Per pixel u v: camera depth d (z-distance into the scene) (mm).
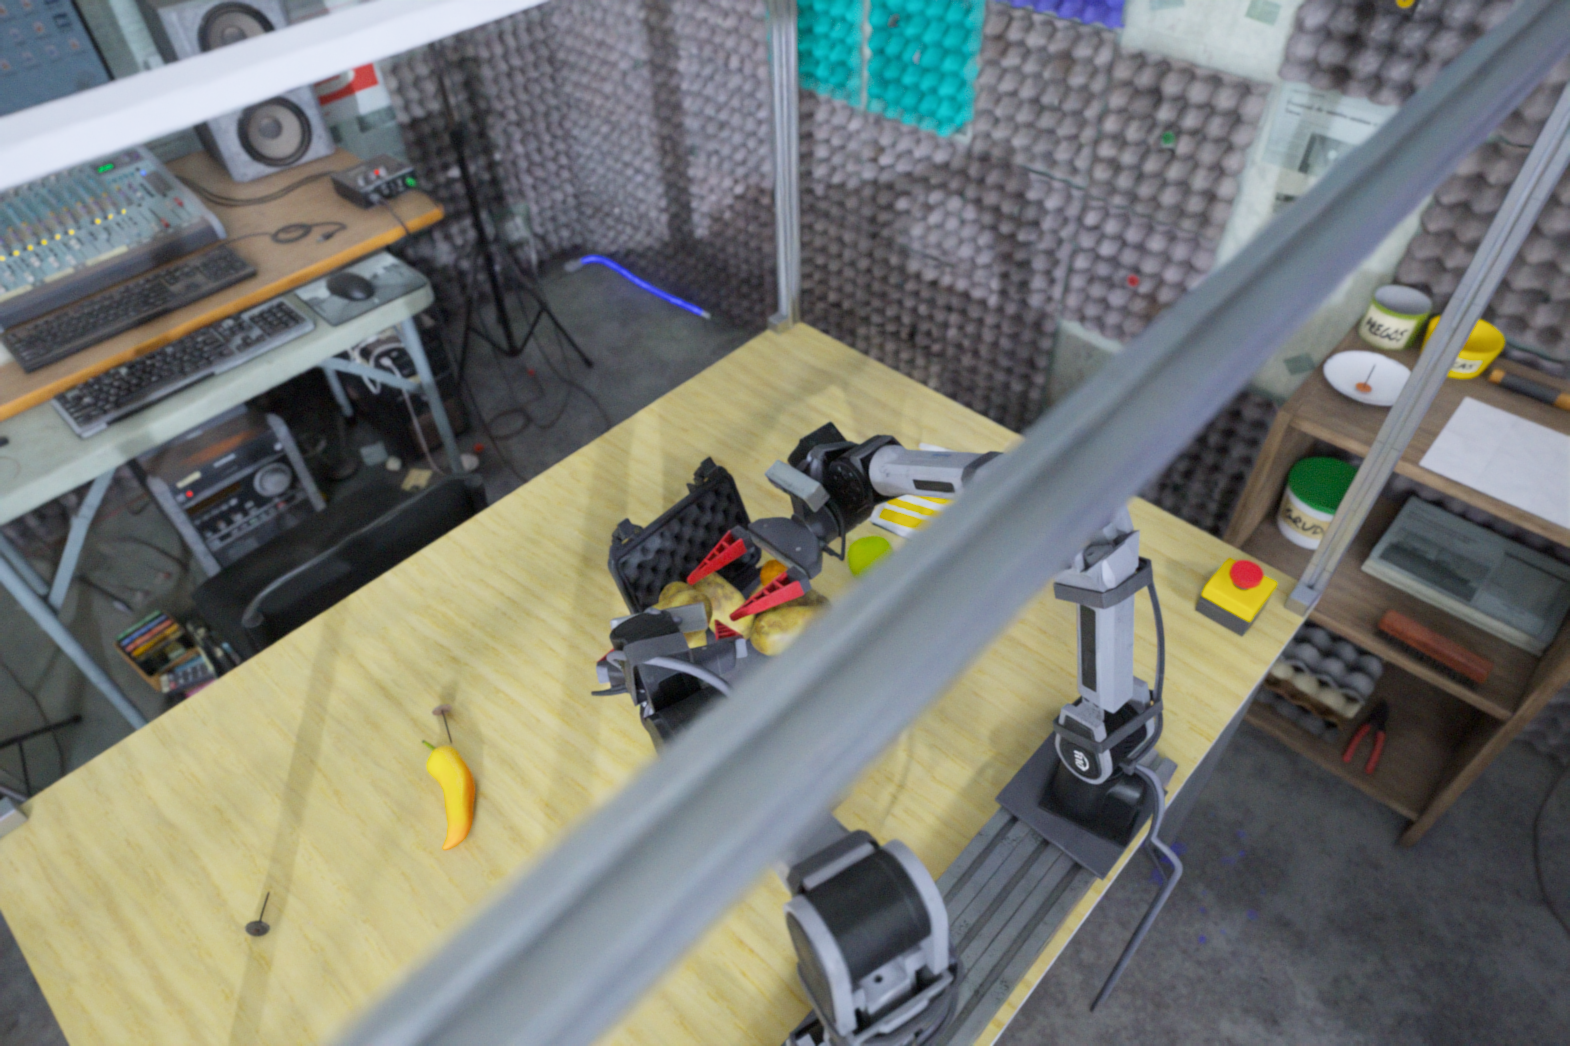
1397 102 1590
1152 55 1802
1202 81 1776
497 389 2959
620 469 1567
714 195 2864
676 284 3281
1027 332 2355
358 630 1357
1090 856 1060
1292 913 1827
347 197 2202
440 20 549
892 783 1177
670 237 3143
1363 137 1671
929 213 2367
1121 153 1946
